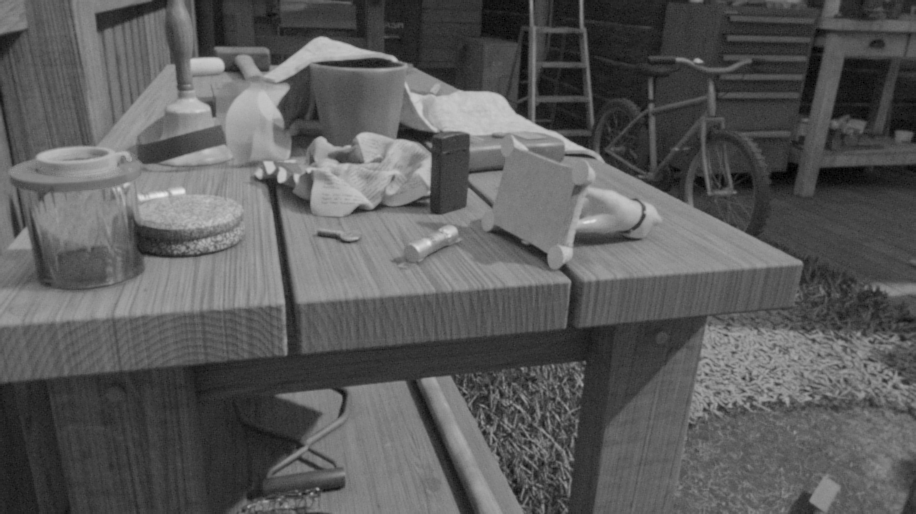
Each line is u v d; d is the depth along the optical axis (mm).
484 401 1846
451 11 6413
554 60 5044
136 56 1713
